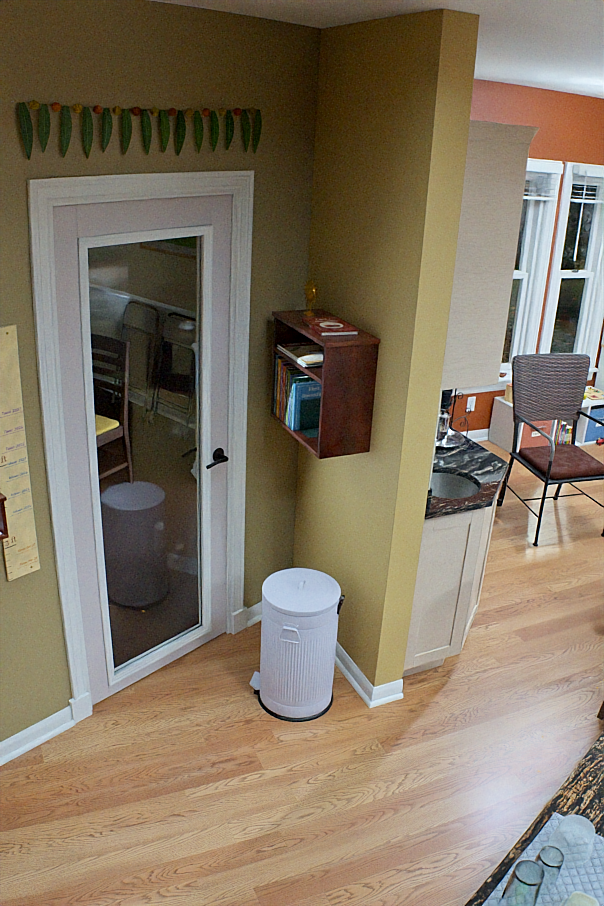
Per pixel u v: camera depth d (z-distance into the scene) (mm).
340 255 3050
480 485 3254
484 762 2984
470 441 3696
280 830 2631
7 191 2198
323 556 3565
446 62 2306
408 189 2555
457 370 2846
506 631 3817
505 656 3630
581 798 1695
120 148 2446
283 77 2875
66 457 2672
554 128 5347
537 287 5819
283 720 3162
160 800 2718
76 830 2551
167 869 2438
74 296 2511
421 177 2477
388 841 2607
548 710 3280
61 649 2908
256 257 3076
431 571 3176
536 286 5814
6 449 2460
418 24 2357
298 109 2989
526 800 2799
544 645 3719
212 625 3597
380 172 2698
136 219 2602
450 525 3110
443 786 2860
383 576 3064
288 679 3080
